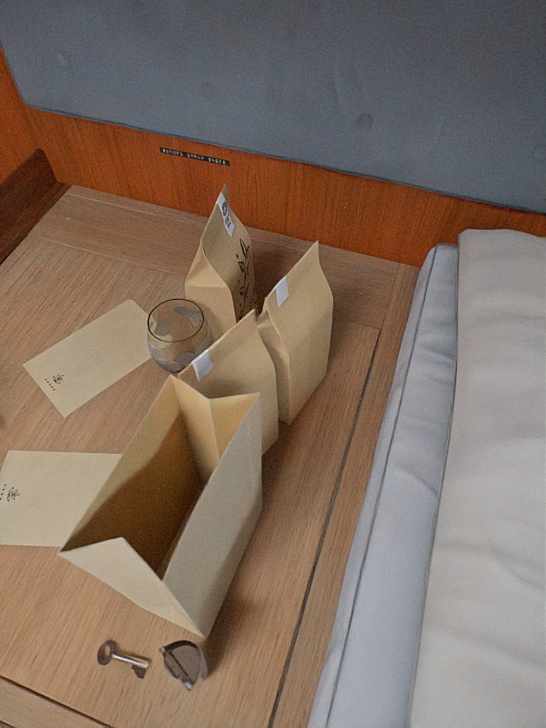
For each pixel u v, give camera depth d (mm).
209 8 622
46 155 986
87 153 945
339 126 692
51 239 928
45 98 827
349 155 726
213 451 509
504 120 611
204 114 751
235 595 586
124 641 559
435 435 572
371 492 557
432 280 721
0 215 912
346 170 754
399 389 626
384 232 861
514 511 434
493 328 563
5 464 677
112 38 697
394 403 617
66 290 857
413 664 442
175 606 500
